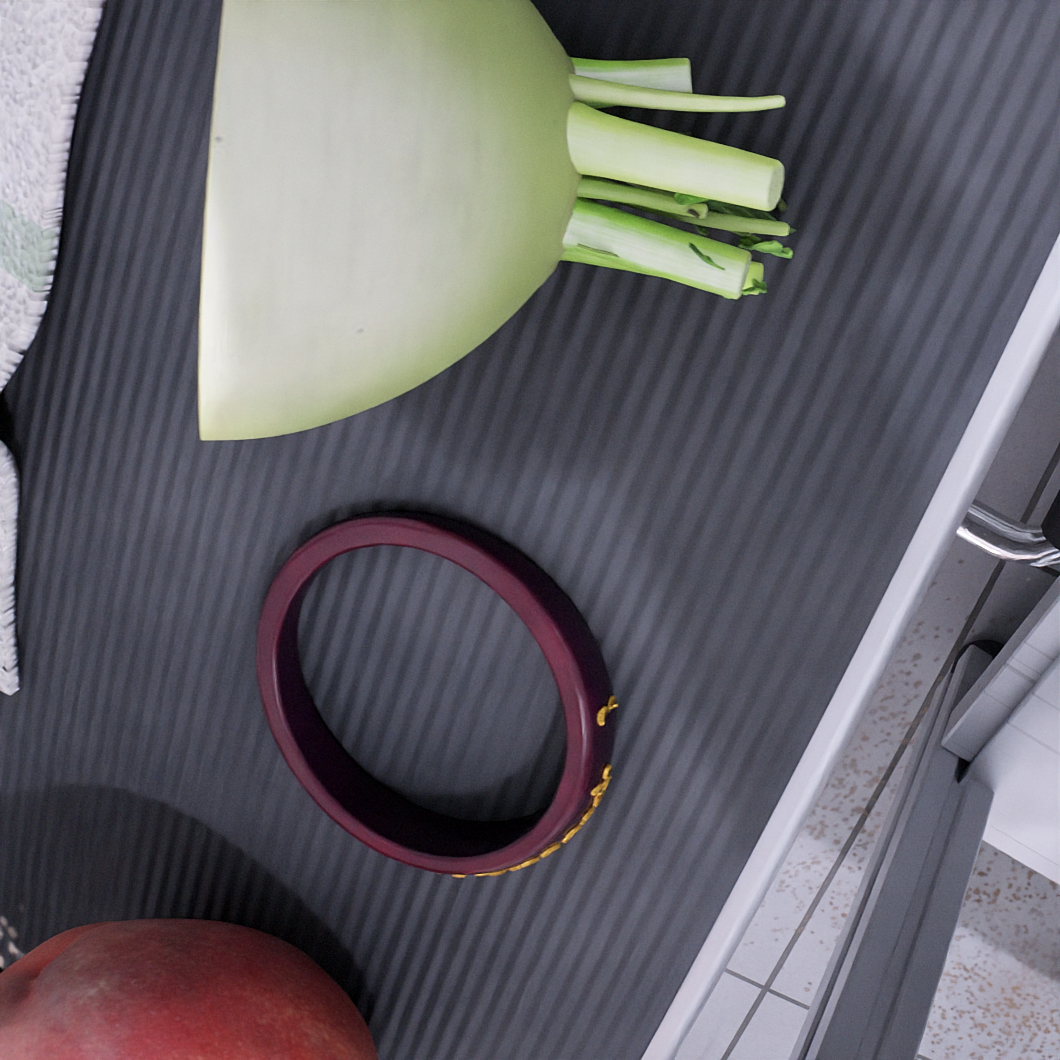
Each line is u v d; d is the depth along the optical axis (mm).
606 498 260
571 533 263
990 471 903
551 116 209
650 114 244
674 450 255
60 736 306
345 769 281
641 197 217
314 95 179
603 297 252
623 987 282
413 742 281
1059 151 230
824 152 239
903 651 939
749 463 252
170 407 279
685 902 274
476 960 290
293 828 294
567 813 258
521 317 257
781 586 255
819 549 252
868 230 240
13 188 269
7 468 285
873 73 235
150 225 272
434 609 273
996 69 230
